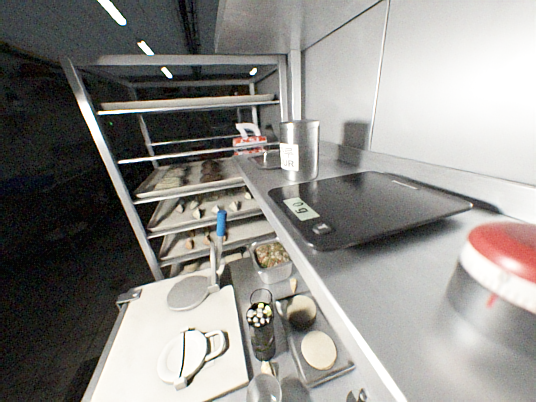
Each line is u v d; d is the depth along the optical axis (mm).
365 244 206
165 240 992
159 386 457
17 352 1376
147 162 6664
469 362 109
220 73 6000
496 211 244
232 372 472
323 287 162
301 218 228
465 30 250
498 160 244
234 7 327
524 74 212
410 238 210
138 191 782
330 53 502
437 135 304
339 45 467
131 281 1911
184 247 948
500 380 101
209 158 2721
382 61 369
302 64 642
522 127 221
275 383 418
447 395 97
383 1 345
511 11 212
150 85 984
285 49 578
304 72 640
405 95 340
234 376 465
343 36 449
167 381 450
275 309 635
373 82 396
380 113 395
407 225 202
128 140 6134
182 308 622
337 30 464
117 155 5050
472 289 120
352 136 484
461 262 131
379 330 127
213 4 2218
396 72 347
